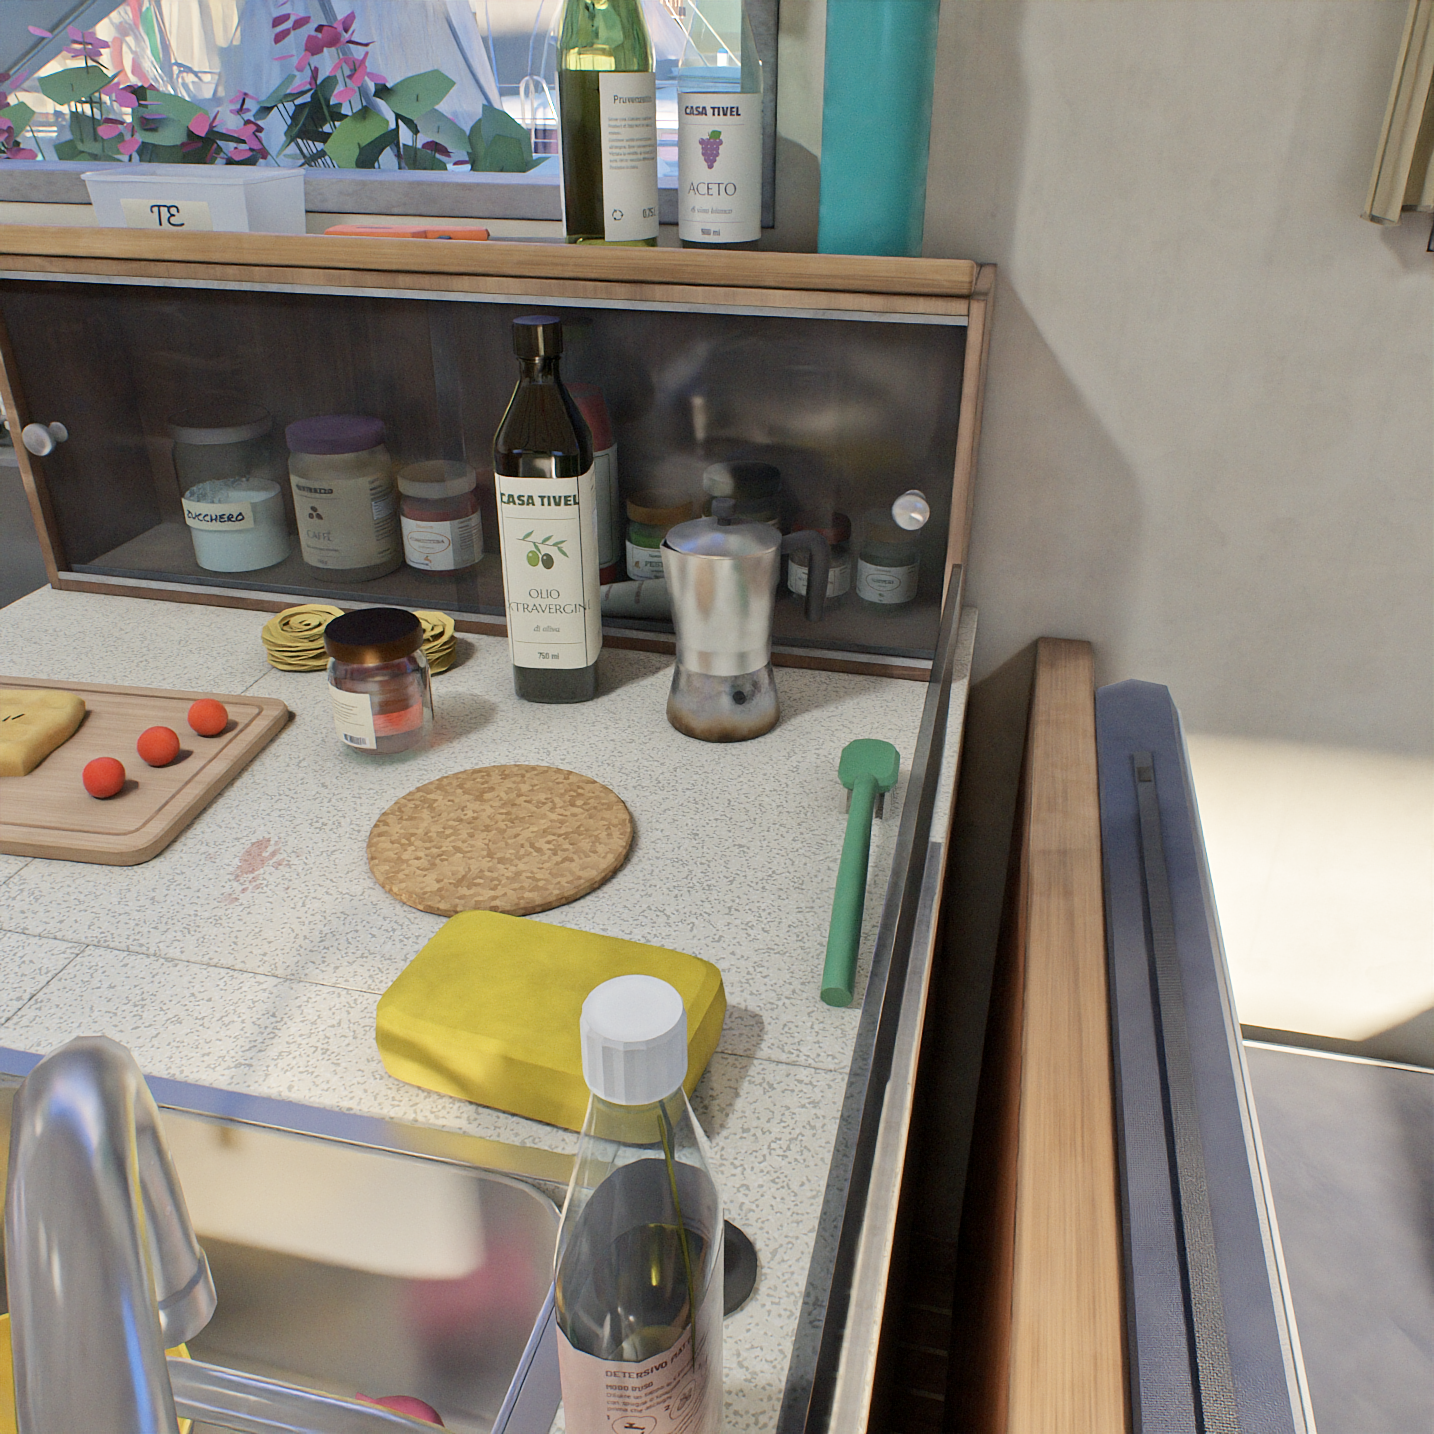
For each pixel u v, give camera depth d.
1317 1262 1.046
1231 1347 0.513
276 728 0.942
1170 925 0.756
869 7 0.862
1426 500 1.035
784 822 0.842
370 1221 0.609
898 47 0.872
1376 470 1.034
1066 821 0.885
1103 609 1.140
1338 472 1.041
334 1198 0.608
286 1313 0.653
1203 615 1.121
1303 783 1.172
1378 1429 0.917
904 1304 1.542
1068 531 1.115
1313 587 1.088
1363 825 1.177
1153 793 0.888
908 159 0.909
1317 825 1.188
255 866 0.795
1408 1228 1.074
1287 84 0.927
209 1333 0.675
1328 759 1.156
